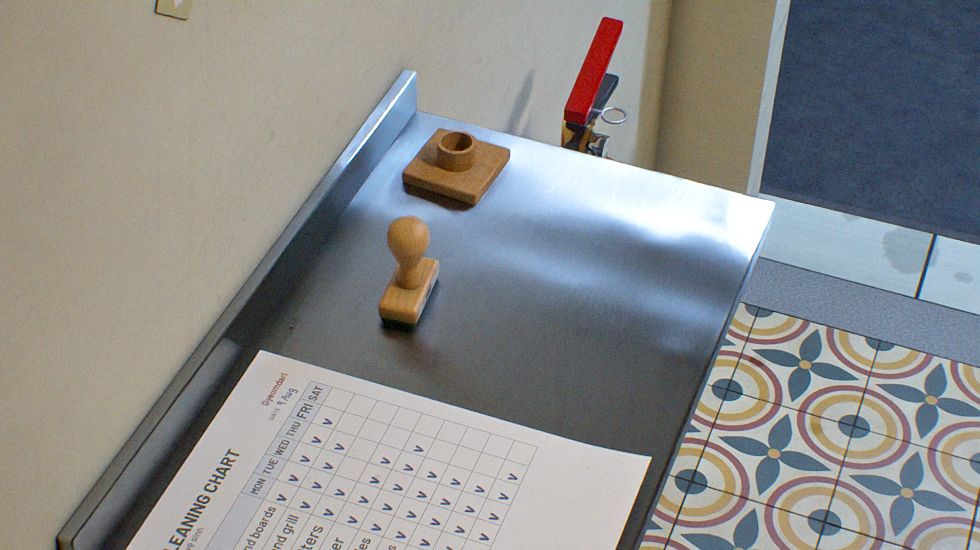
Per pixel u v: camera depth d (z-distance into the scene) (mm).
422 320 1230
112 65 941
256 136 1152
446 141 1353
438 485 1111
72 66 901
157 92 1000
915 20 3327
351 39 1271
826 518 2380
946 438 2499
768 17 2354
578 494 1106
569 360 1202
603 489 1108
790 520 2376
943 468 2454
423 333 1220
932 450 2480
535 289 1257
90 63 918
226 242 1151
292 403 1164
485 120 1664
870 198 2909
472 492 1107
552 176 1358
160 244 1056
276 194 1212
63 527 1031
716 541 2345
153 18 972
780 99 3121
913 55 3236
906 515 2386
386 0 1320
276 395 1169
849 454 2471
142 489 1098
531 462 1128
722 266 1280
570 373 1192
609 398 1174
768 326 2672
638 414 1163
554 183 1352
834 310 2702
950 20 3330
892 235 2844
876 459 2465
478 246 1292
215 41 1055
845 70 3195
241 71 1103
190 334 1134
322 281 1259
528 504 1100
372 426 1149
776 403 2547
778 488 2420
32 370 945
